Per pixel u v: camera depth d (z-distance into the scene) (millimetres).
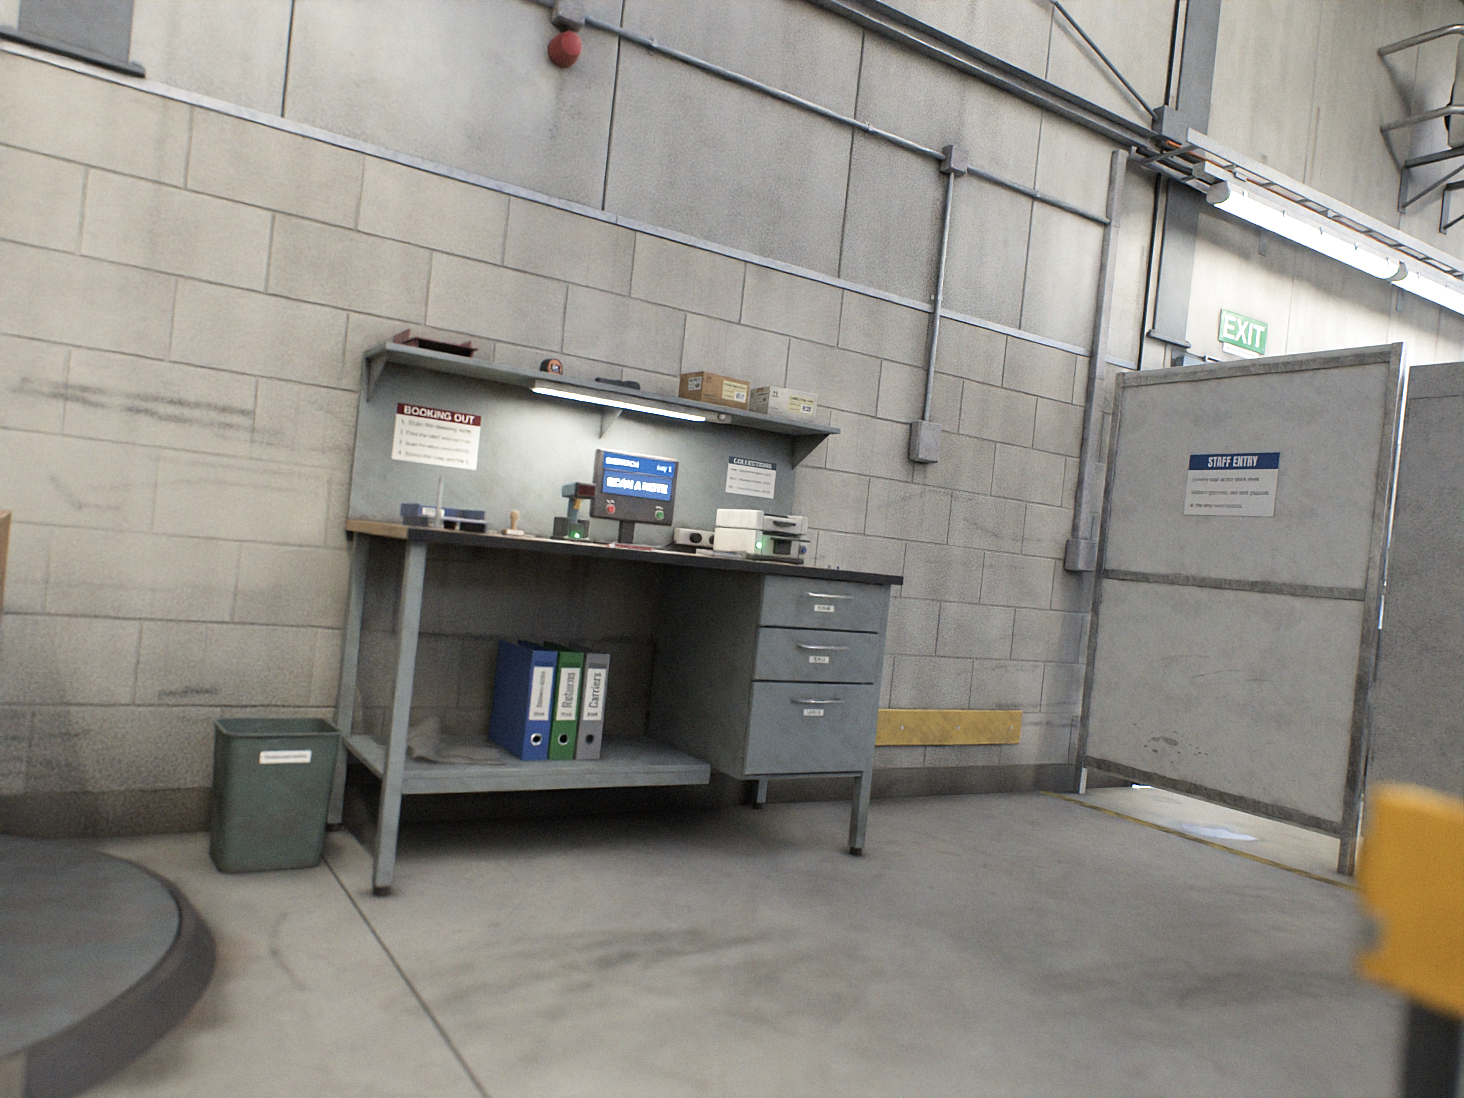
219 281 2931
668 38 3618
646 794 3739
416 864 2891
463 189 3275
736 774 3191
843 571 3288
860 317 4126
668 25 3615
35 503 2735
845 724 3351
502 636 3427
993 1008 2319
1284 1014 2461
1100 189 4815
